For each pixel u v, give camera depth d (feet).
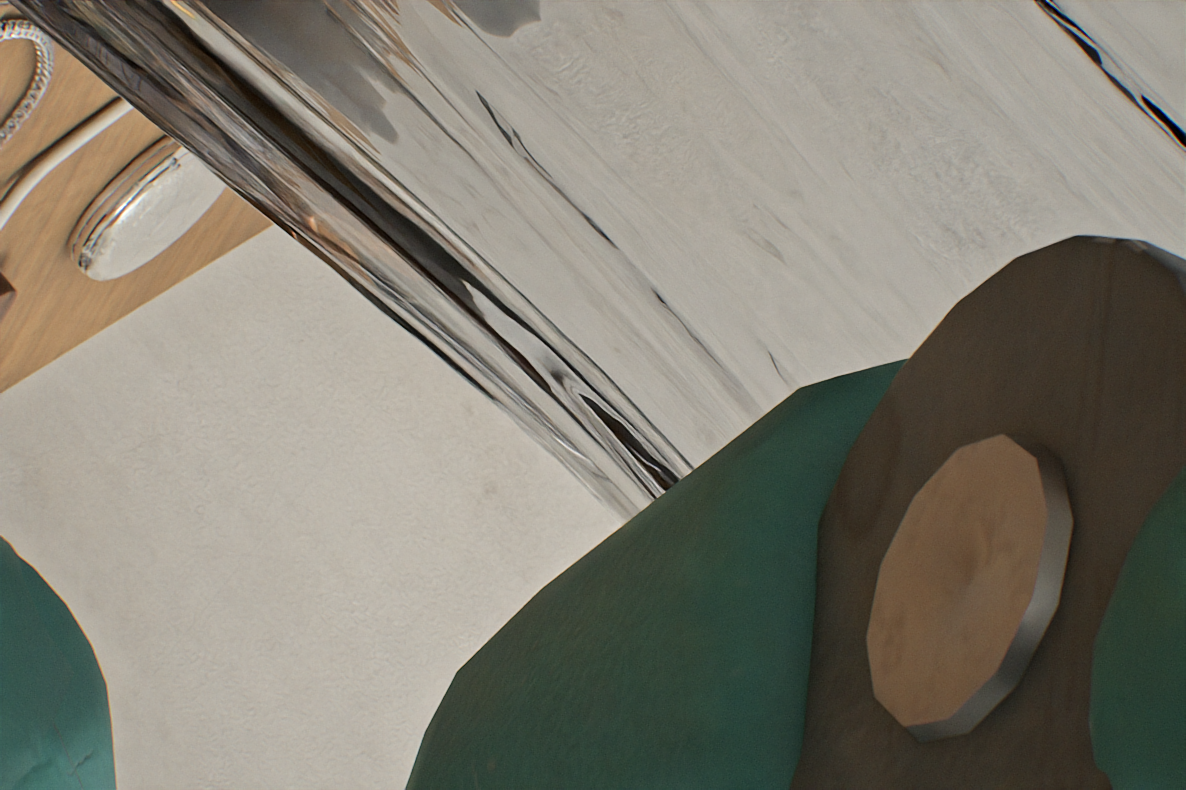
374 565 2.926
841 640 0.229
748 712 0.231
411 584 2.904
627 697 0.242
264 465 2.961
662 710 0.237
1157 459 0.200
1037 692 0.203
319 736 3.105
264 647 3.094
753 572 0.236
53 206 2.173
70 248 2.264
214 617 3.124
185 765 3.280
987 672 0.207
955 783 0.208
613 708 0.243
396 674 2.980
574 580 0.263
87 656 0.300
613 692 0.244
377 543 2.908
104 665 3.290
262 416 2.930
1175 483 0.197
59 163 2.107
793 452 0.243
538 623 0.265
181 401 2.997
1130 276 0.211
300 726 3.117
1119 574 0.200
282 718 3.130
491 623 2.858
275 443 2.936
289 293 2.825
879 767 0.218
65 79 1.980
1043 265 0.222
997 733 0.206
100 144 2.141
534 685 0.257
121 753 3.348
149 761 3.320
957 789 0.208
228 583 3.083
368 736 3.054
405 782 3.050
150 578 3.163
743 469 0.243
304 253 2.787
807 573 0.236
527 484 2.741
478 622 2.869
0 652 0.284
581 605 0.258
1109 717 0.193
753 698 0.231
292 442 2.919
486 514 2.793
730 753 0.230
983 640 0.208
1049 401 0.215
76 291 2.385
